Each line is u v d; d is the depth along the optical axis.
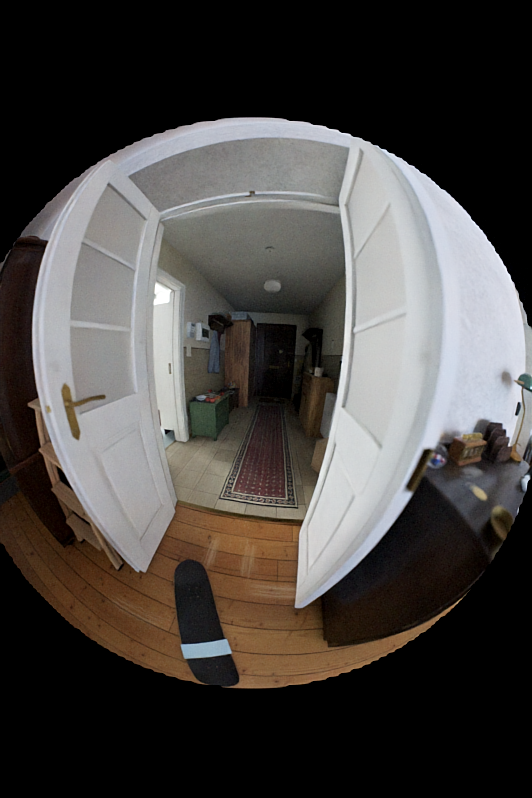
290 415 3.428
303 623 0.386
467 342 0.250
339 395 0.659
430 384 0.174
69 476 0.354
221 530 0.987
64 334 0.305
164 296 2.774
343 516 0.421
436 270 0.118
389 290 0.283
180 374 1.923
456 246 0.154
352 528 0.330
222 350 3.477
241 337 3.466
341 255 1.308
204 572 0.654
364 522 0.287
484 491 0.133
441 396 0.160
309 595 0.402
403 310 0.237
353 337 0.545
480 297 0.184
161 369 2.037
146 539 0.680
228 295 2.981
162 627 0.304
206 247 1.365
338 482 0.531
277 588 0.601
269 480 1.540
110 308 0.482
